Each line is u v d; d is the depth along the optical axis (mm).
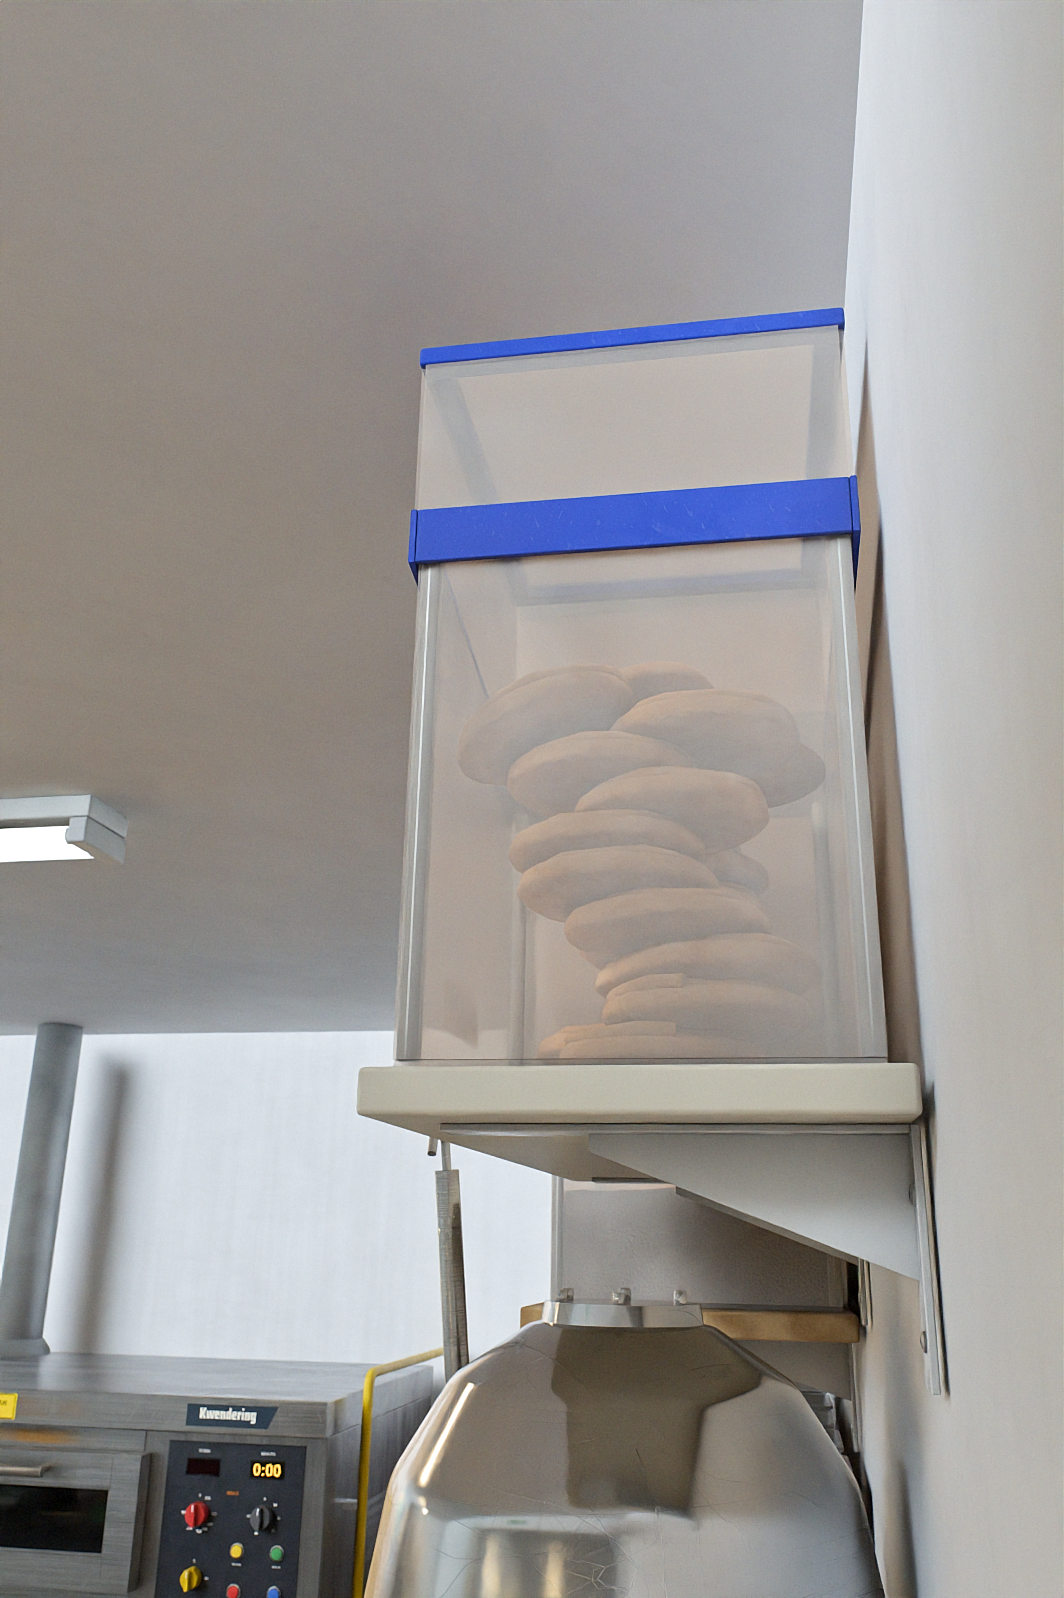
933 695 488
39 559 1169
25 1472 2588
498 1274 3496
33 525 1113
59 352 894
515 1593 647
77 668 1392
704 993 602
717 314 846
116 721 1534
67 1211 3779
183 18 647
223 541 1133
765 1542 660
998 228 326
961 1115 463
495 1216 3548
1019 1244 359
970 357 375
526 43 657
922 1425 653
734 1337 1110
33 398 943
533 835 654
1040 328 284
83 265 813
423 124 706
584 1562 645
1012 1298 374
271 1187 3690
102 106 698
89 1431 2697
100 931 2600
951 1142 493
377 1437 2915
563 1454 683
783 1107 541
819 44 654
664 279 816
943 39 397
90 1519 3138
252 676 1404
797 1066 546
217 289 831
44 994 3297
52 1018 3663
